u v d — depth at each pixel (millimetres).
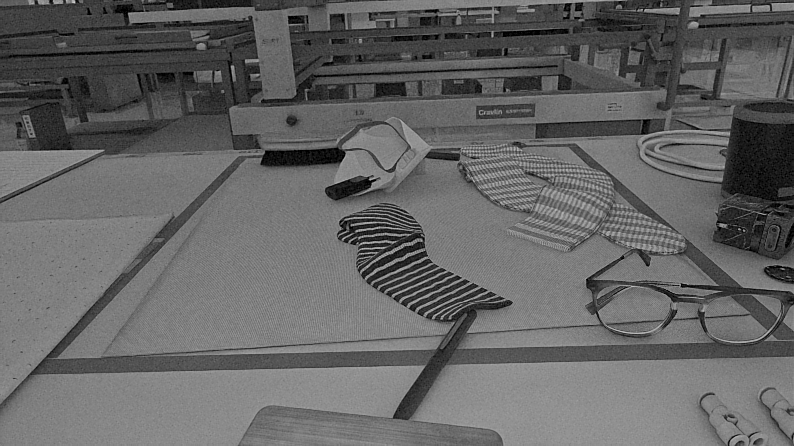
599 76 3428
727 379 349
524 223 578
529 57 4192
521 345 392
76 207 706
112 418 340
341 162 757
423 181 738
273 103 2741
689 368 360
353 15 4565
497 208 635
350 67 4233
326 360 385
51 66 2848
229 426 329
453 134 4217
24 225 631
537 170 743
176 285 494
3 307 458
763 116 567
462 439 268
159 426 332
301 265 521
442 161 821
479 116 2718
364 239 553
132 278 514
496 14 6684
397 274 487
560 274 483
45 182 815
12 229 619
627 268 487
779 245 488
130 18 4375
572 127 2743
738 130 597
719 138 878
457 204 653
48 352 401
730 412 308
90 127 4061
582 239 539
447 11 6684
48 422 339
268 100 2715
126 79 6056
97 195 748
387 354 388
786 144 566
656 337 393
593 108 2693
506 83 5447
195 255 551
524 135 4093
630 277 472
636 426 315
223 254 551
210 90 2841
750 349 375
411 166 674
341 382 363
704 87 5601
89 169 871
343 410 338
